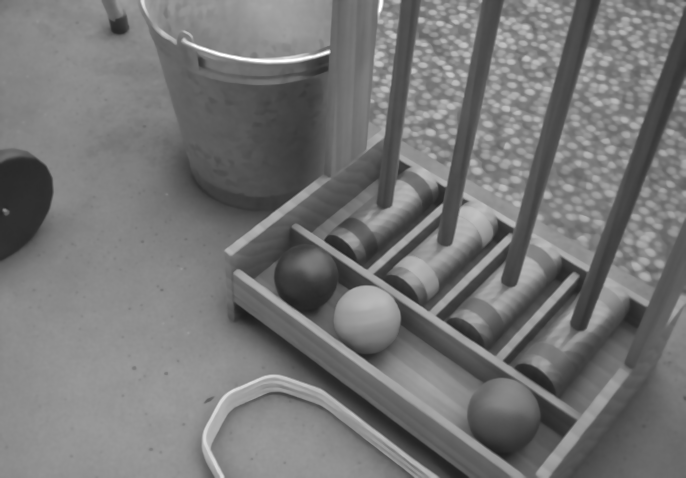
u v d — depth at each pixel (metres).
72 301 1.191
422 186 1.208
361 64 1.107
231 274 1.116
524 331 1.083
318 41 1.347
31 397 1.094
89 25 1.588
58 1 1.631
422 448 1.069
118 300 1.195
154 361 1.134
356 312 1.043
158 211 1.303
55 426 1.069
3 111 1.431
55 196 1.314
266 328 1.174
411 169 1.228
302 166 1.263
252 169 1.242
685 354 1.173
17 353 1.134
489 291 1.090
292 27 1.357
